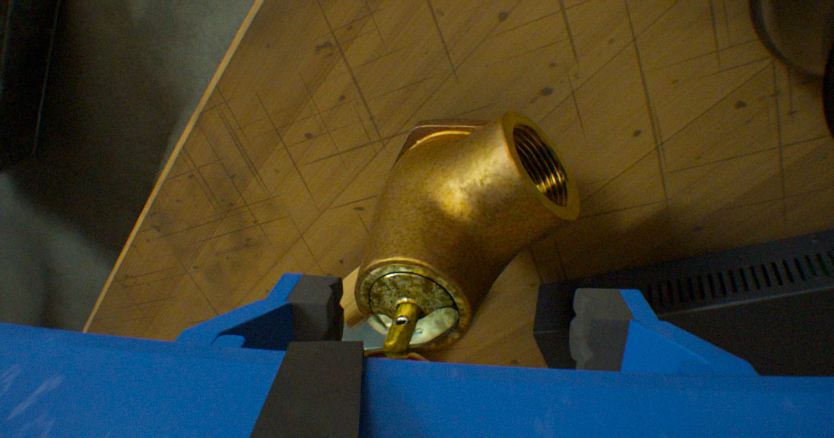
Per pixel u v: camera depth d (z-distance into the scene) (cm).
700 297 22.3
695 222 23.7
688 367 9.4
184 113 144.7
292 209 30.6
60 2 135.3
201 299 38.2
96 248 193.4
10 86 139.2
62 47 144.8
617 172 23.6
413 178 18.8
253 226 32.4
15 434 6.6
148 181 164.3
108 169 167.0
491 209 17.1
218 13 124.7
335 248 31.3
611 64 21.1
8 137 153.5
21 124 155.7
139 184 166.3
